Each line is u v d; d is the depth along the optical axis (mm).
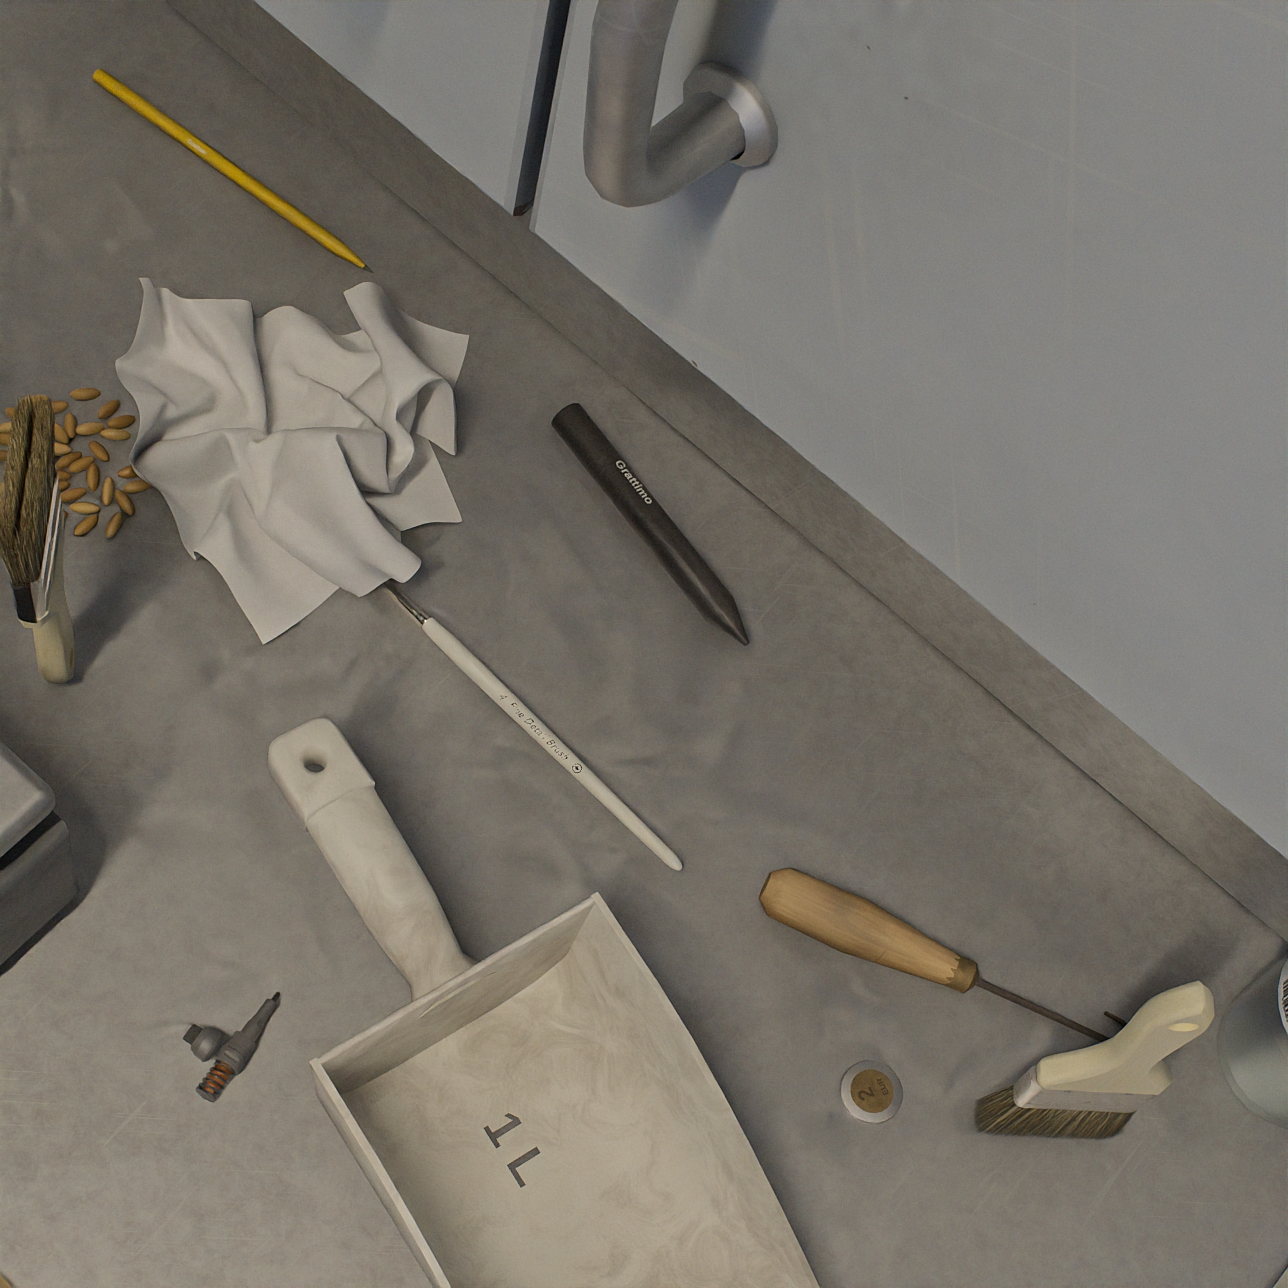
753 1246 915
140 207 1094
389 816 914
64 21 1131
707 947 983
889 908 1001
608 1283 917
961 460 457
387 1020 871
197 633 1009
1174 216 373
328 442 984
